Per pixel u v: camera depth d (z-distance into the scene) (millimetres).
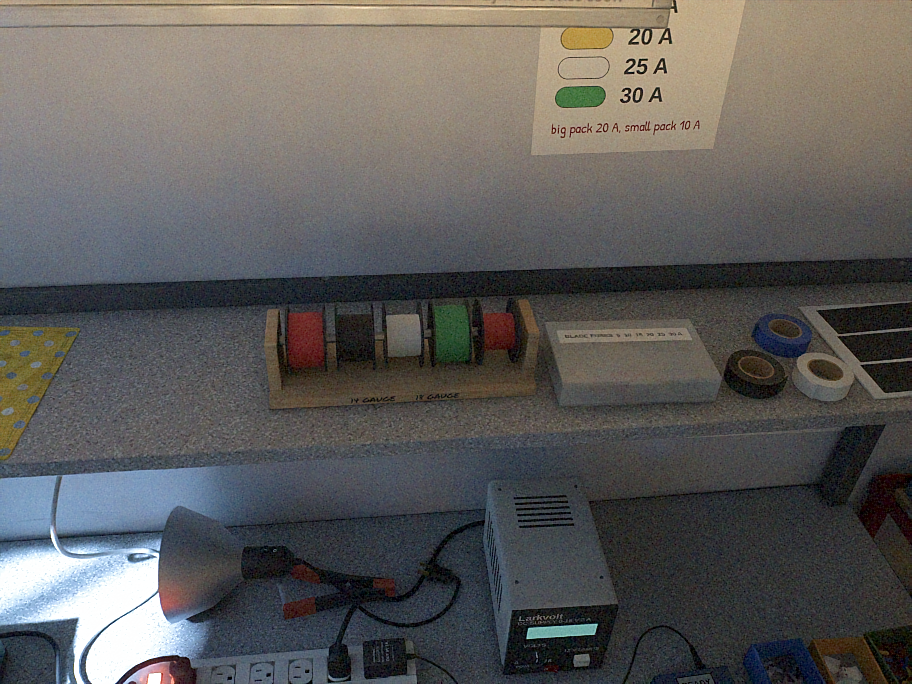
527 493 1062
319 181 862
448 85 815
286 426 772
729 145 898
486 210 910
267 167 844
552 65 814
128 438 750
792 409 824
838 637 1064
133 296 902
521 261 958
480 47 796
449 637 1042
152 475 1095
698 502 1247
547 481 1081
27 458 724
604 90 838
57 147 802
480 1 762
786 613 1091
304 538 1160
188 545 985
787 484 1287
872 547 1188
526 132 858
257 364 845
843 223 984
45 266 881
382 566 1127
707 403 826
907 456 1284
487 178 885
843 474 1208
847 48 844
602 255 968
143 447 742
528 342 799
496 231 928
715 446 1207
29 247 865
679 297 982
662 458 1208
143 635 1024
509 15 769
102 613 1047
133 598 1067
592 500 1247
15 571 1092
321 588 1094
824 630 1072
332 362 834
